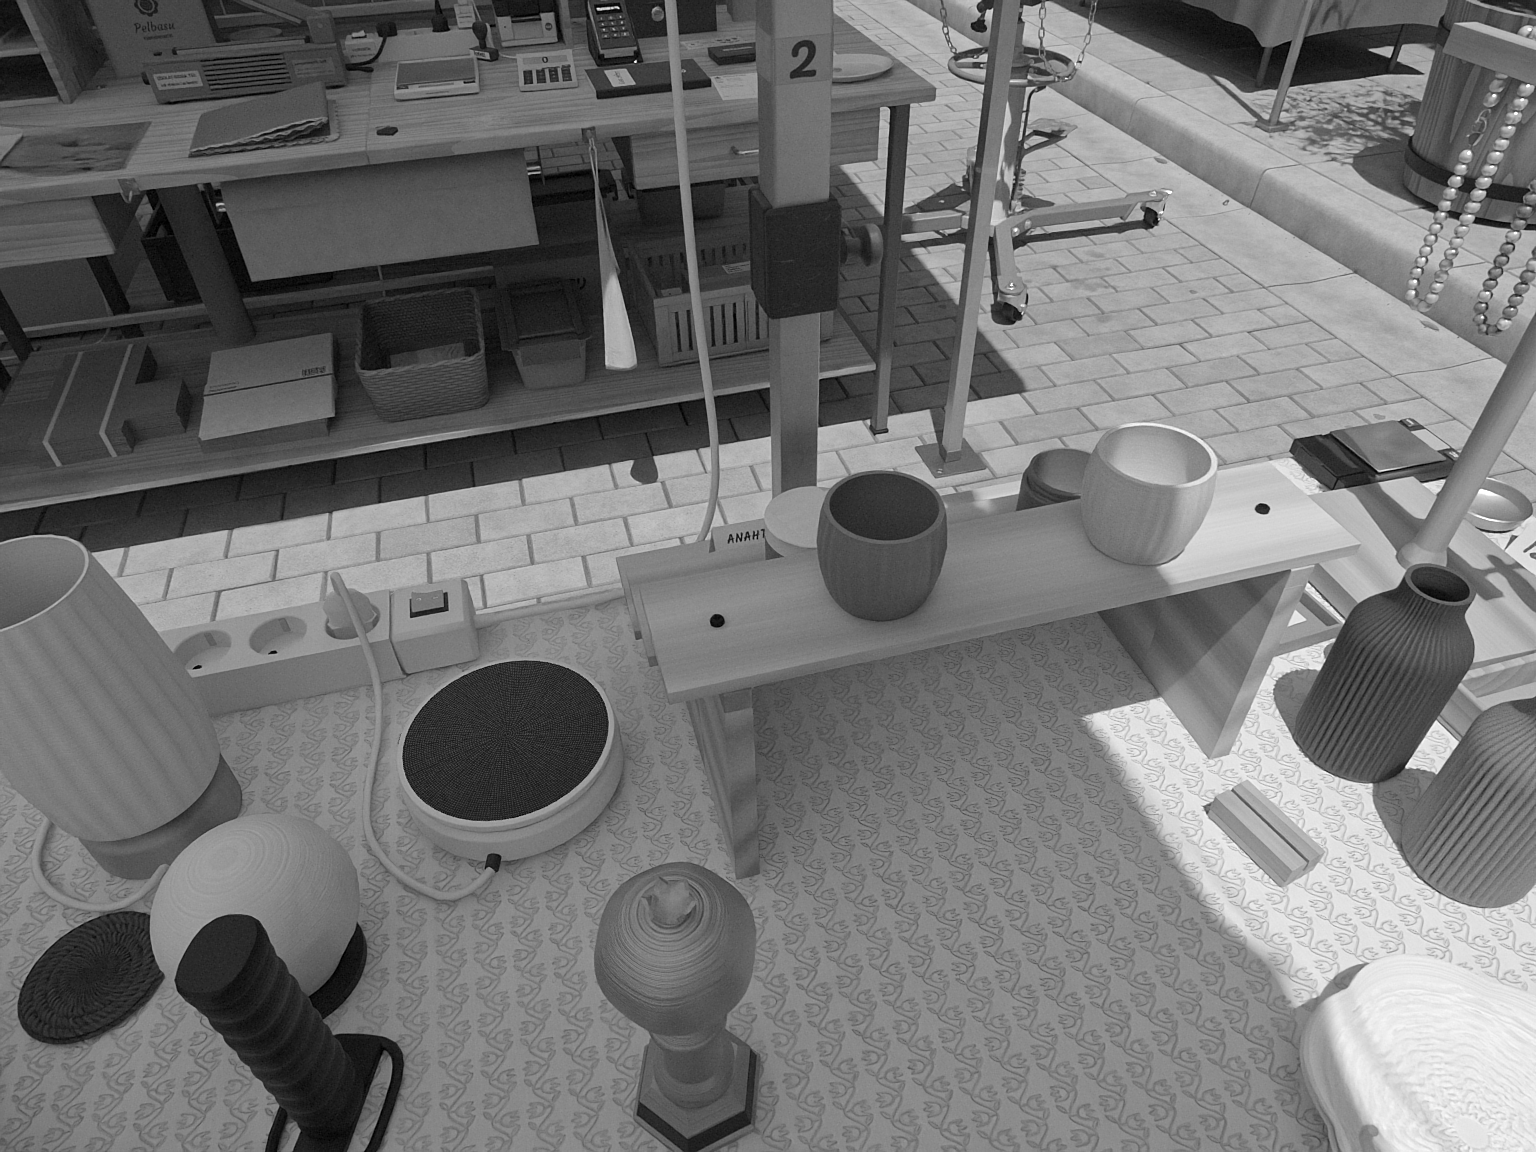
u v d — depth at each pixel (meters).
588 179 2.781
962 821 0.647
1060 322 2.689
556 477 2.211
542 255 2.310
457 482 2.207
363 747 0.703
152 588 1.965
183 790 0.603
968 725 0.706
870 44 2.023
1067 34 4.384
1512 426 0.692
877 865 0.624
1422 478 0.894
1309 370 2.477
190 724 0.597
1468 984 0.534
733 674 0.503
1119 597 0.541
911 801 0.659
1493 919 0.588
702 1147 0.498
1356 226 2.855
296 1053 0.455
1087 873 0.617
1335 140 3.334
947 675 0.741
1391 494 0.855
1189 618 0.669
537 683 0.685
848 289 2.862
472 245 1.803
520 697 0.676
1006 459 2.224
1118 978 0.567
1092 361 2.533
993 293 2.832
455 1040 0.549
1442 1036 0.530
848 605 0.524
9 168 1.594
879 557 0.490
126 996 0.566
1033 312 2.734
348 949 0.575
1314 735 0.667
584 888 0.616
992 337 2.636
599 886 0.617
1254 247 3.024
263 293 2.565
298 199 1.692
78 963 0.582
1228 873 0.615
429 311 2.254
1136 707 0.715
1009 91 2.734
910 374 2.508
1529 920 0.587
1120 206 3.033
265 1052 0.440
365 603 0.727
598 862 0.630
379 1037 0.545
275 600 1.932
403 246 1.773
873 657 0.519
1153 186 3.398
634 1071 0.535
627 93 1.799
